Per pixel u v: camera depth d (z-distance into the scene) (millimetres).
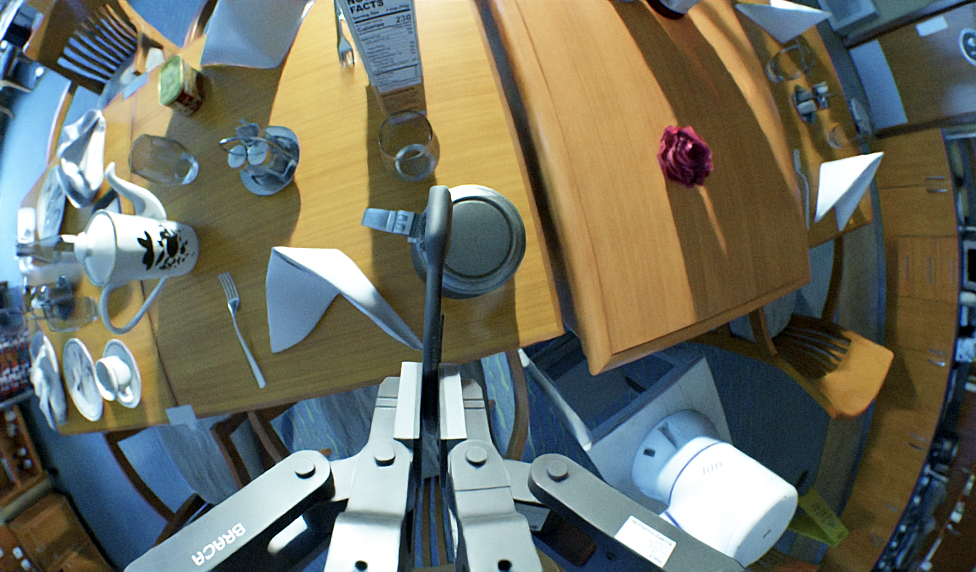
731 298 441
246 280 474
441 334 348
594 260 417
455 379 104
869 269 1589
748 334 887
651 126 402
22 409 925
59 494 958
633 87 394
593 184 401
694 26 394
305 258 325
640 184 408
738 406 1480
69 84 397
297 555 58
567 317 573
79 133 333
